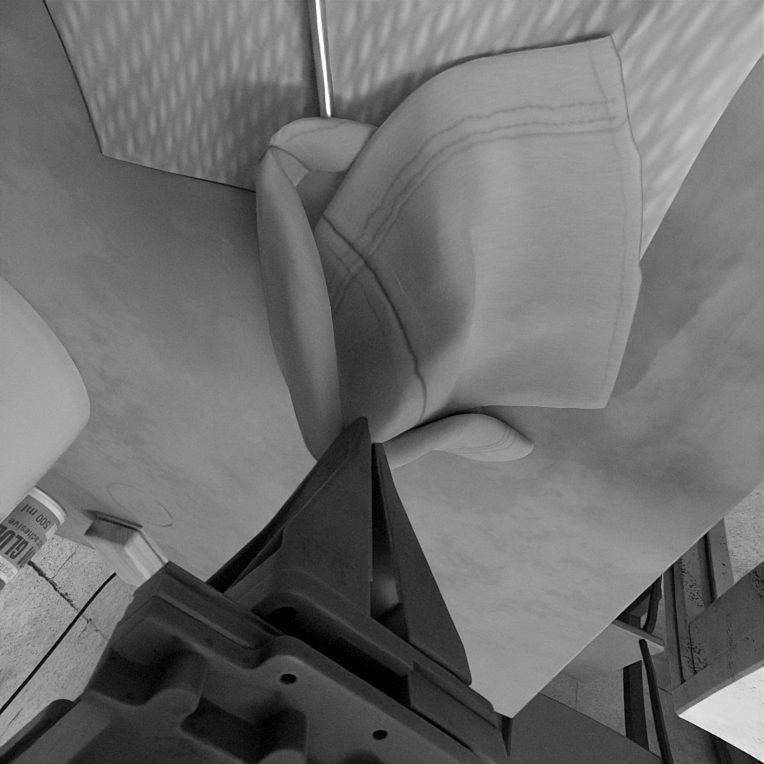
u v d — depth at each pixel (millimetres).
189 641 75
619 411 242
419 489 342
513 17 153
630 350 218
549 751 1030
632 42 149
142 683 74
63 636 1031
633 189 171
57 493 591
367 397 177
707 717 405
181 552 587
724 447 236
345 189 188
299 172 197
